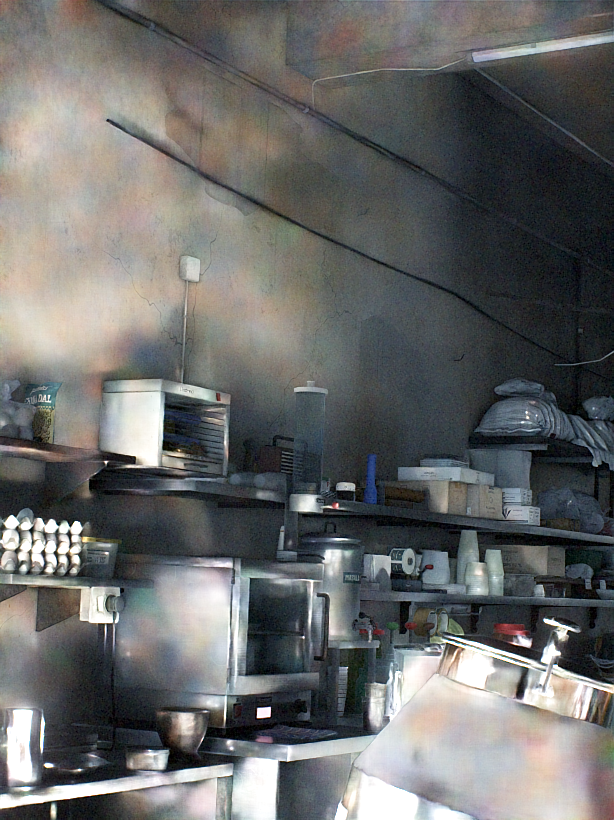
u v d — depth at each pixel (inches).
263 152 208.44
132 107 184.40
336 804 171.92
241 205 203.63
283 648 179.88
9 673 164.38
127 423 175.68
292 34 213.45
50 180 171.57
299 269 215.86
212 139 198.33
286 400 212.28
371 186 233.94
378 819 90.76
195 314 194.49
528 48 200.85
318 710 203.27
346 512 210.33
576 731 91.71
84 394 175.80
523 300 264.36
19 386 166.61
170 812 164.81
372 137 234.52
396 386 239.21
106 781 140.09
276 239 210.94
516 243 279.42
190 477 186.85
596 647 292.50
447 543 253.34
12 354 165.77
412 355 244.05
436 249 252.08
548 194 292.55
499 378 271.99
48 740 154.89
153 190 187.59
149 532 185.55
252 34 206.89
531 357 284.16
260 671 181.11
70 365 173.83
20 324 166.94
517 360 278.76
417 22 203.52
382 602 234.25
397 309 240.23
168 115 190.41
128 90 183.81
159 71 189.07
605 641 313.15
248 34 206.07
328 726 180.76
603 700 93.30
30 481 167.79
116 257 181.24
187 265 191.23
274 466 191.39
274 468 191.36
